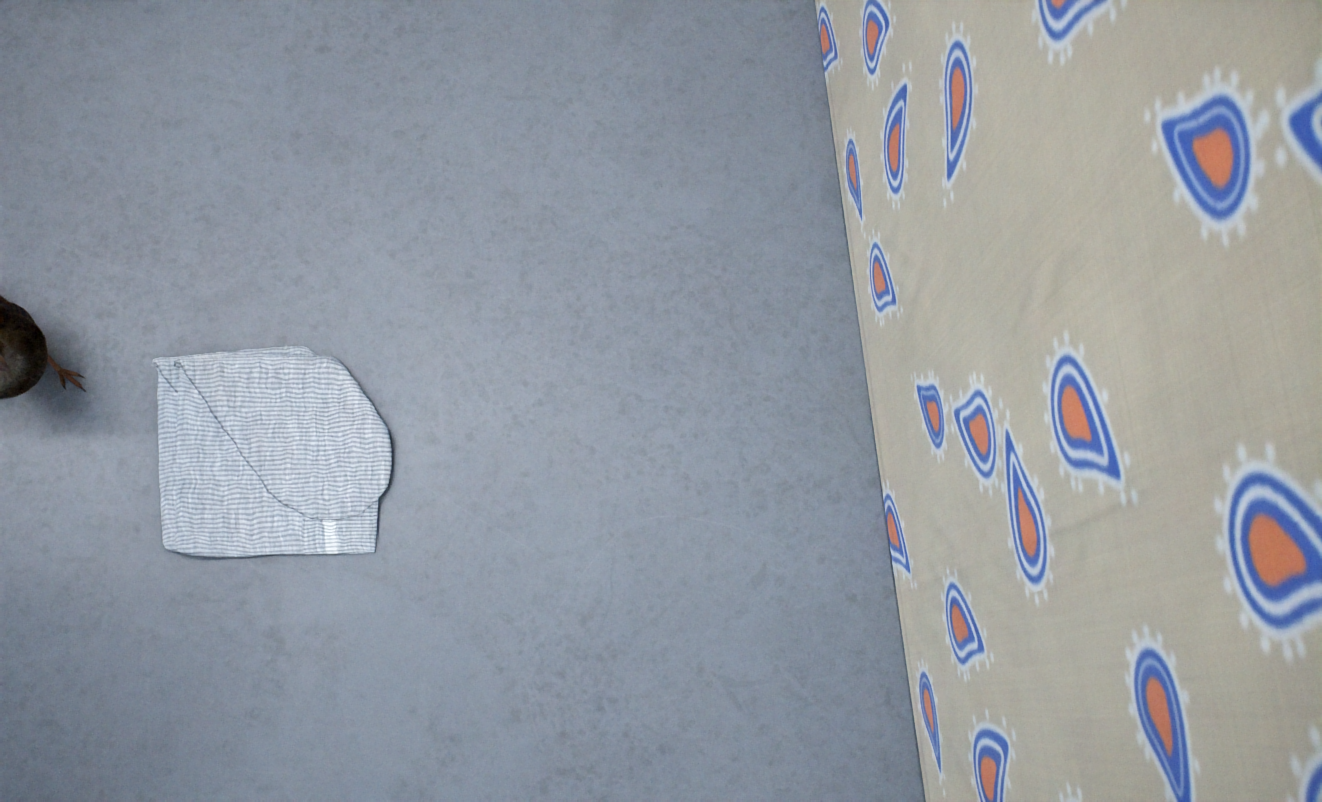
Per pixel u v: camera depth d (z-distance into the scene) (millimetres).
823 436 746
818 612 723
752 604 723
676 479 737
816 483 739
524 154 779
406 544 725
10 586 714
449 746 701
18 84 780
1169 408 362
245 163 773
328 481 721
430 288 759
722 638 718
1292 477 301
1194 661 361
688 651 716
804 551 730
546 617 718
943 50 546
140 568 718
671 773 701
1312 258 285
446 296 758
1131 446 390
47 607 712
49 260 756
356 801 693
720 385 751
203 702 703
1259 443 315
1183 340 350
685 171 780
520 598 720
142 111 779
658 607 721
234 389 724
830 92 785
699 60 797
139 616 712
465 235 767
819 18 798
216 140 776
